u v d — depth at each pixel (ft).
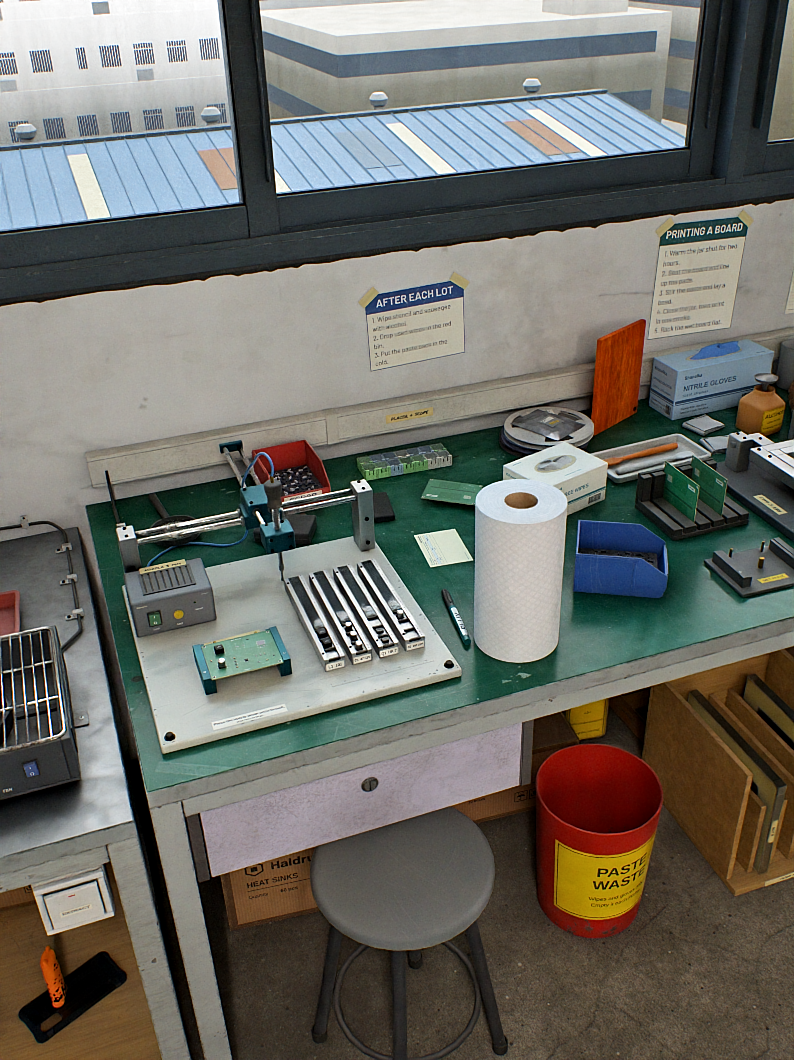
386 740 4.421
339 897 4.830
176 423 6.162
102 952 5.617
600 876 5.985
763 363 6.966
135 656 4.872
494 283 6.439
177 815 4.217
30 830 4.126
